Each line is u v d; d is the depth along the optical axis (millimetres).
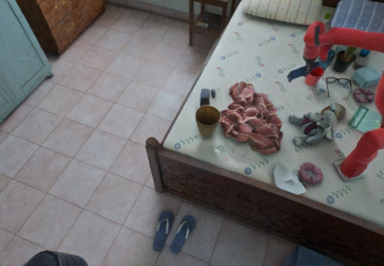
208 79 1955
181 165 1571
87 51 2919
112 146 2253
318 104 1806
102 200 1996
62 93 2586
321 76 1816
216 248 1807
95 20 3224
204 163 1525
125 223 1902
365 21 2100
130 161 2173
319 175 1496
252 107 1751
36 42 2384
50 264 515
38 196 2020
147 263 1761
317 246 1726
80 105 2503
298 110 1781
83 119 2412
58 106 2497
